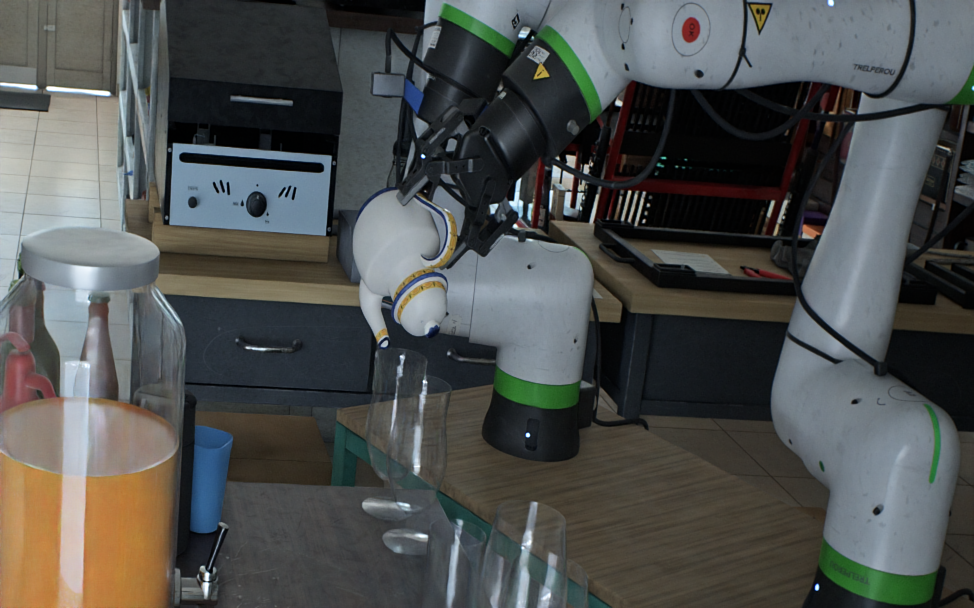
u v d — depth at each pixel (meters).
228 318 3.042
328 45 3.091
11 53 10.390
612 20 1.518
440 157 1.618
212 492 1.809
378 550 1.844
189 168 2.963
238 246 3.121
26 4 10.311
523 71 1.589
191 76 2.918
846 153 7.021
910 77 1.507
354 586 1.748
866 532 1.658
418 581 1.778
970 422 3.353
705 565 1.884
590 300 2.133
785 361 1.838
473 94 1.783
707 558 1.904
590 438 2.261
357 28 4.472
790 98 5.821
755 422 5.531
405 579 1.779
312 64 3.023
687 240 3.603
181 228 3.093
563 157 7.158
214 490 1.809
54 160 8.380
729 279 3.195
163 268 2.989
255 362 3.077
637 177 1.615
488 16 1.738
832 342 1.782
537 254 2.117
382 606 1.710
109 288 1.133
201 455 1.790
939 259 3.679
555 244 2.144
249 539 1.834
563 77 1.574
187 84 2.912
